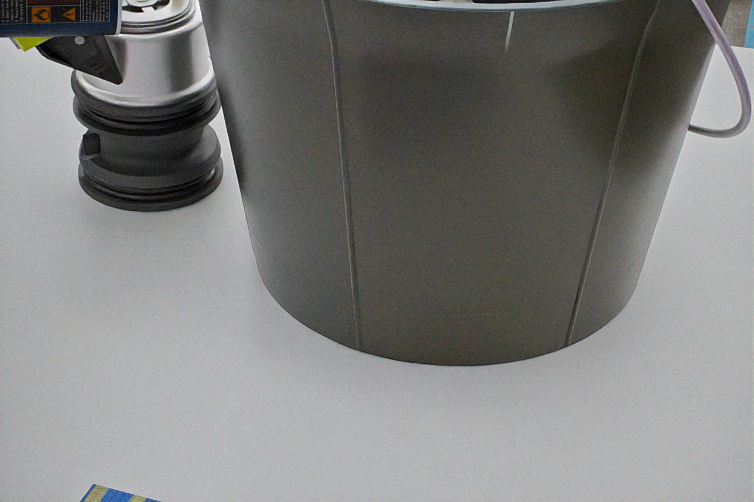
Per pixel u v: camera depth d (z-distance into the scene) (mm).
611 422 961
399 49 858
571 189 926
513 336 987
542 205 926
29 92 1246
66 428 948
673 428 958
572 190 927
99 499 900
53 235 1099
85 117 1111
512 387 984
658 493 915
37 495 904
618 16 853
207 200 1136
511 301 968
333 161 922
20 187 1144
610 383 989
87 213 1120
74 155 1178
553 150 903
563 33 850
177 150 1119
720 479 924
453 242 936
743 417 967
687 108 961
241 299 1047
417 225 931
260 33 899
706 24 864
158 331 1020
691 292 1062
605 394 981
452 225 928
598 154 918
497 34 844
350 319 993
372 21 848
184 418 956
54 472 919
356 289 974
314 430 950
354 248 955
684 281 1072
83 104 1107
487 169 903
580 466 931
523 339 991
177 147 1117
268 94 924
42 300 1043
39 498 902
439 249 939
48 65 1279
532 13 835
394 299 969
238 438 944
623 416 965
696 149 1200
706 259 1092
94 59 1050
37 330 1018
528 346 996
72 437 942
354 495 909
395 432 950
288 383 983
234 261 1080
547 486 917
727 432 956
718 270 1082
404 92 875
